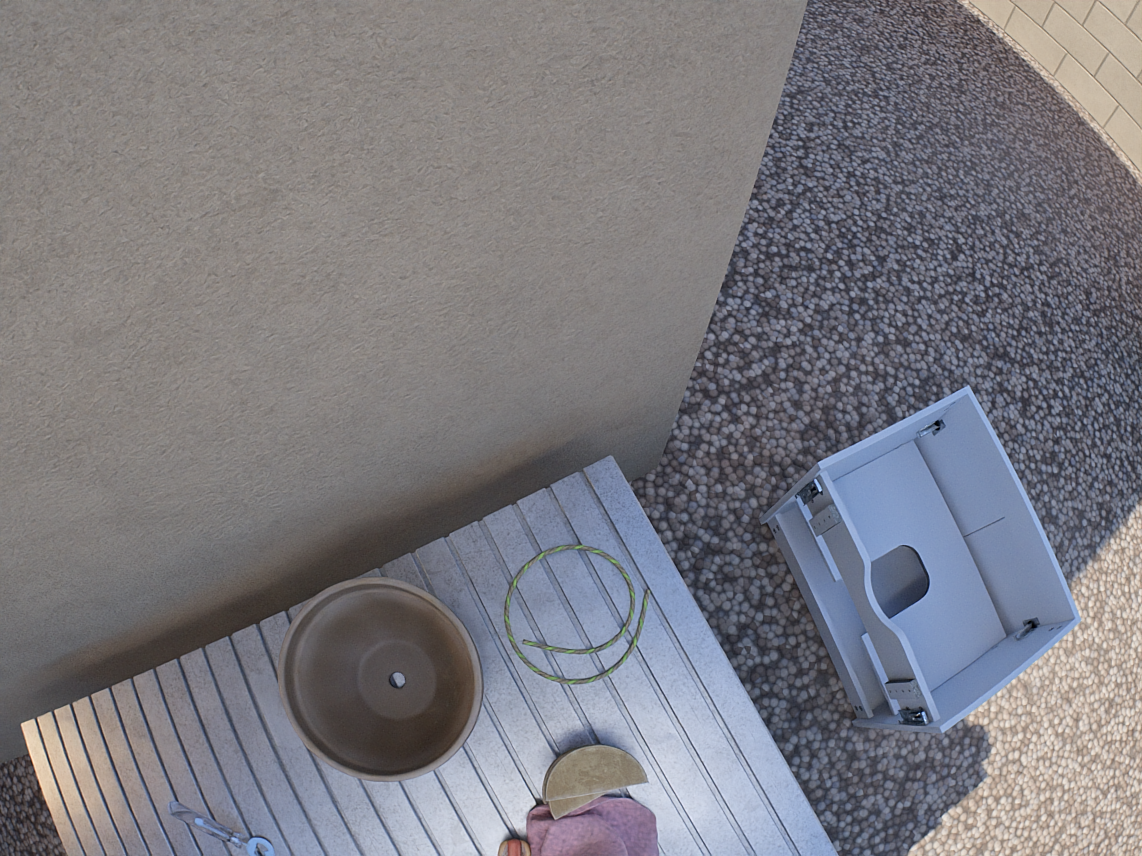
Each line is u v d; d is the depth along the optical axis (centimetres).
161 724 86.5
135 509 69.8
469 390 89.1
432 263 62.7
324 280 56.7
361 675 90.9
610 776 79.0
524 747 87.9
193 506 76.8
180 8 28.7
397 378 77.3
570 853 76.6
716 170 72.0
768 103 64.9
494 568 98.6
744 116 65.2
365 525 112.3
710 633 94.4
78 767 81.5
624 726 89.1
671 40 51.0
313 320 60.5
